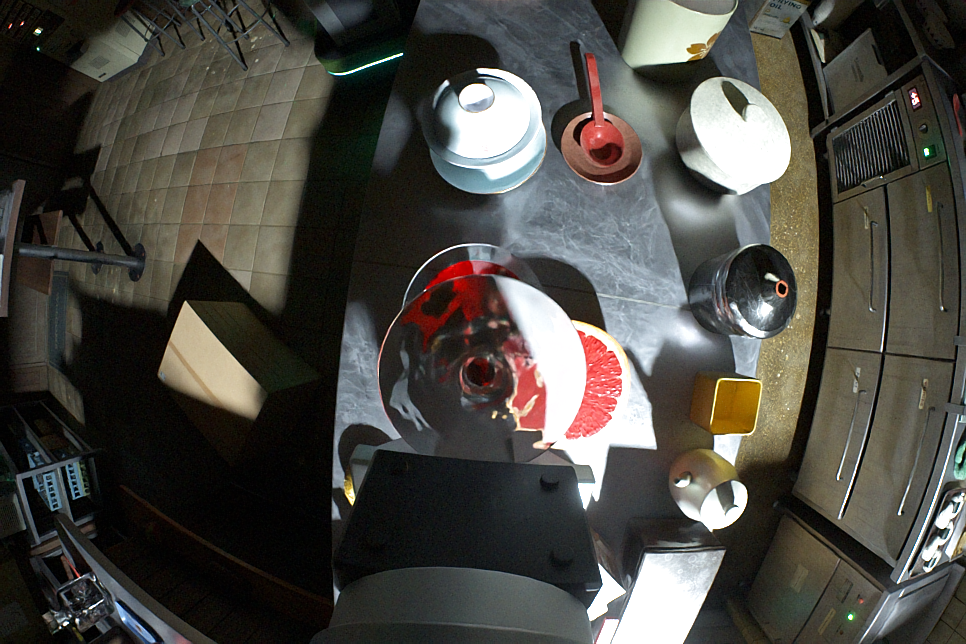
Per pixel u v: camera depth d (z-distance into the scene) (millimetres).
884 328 761
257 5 1432
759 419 1219
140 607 465
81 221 1635
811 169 1156
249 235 1430
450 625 56
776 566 1015
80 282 1634
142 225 1528
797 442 1196
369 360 373
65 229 1677
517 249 355
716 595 1241
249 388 1057
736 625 1048
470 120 273
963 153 365
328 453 1407
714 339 336
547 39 345
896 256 706
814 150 1148
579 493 111
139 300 1534
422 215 364
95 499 1518
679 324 340
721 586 1238
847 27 874
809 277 1178
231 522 1097
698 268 329
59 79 1213
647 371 344
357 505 97
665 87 333
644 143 338
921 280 596
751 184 276
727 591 1234
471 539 91
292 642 671
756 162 256
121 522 1617
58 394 1728
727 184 290
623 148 319
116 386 1585
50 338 1722
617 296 346
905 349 655
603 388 307
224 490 1283
